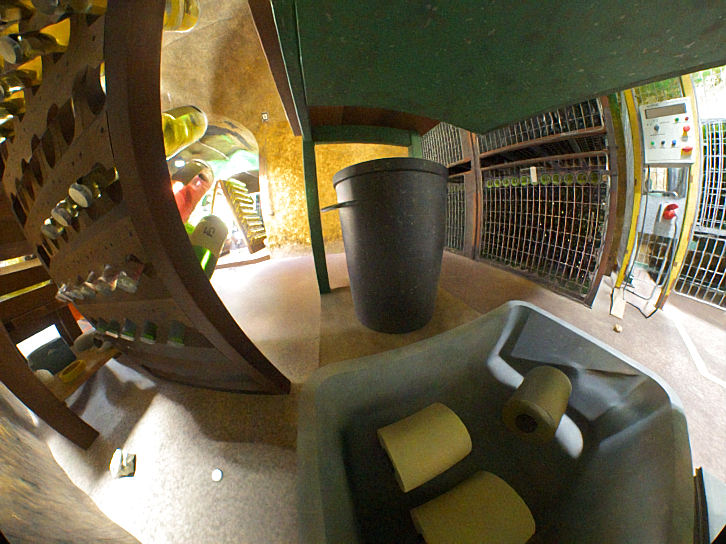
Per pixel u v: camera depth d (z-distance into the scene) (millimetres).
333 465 72
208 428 189
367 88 165
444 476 70
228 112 1273
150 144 59
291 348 577
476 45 55
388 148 2171
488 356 212
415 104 202
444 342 172
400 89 165
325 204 2226
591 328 262
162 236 101
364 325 389
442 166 247
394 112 378
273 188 1988
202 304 163
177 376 265
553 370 95
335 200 2242
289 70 139
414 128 476
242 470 123
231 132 1771
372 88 165
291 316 808
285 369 470
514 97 110
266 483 113
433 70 114
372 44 82
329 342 343
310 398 116
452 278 1108
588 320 306
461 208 1520
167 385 246
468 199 1371
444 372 186
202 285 170
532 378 111
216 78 771
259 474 128
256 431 234
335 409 144
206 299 174
